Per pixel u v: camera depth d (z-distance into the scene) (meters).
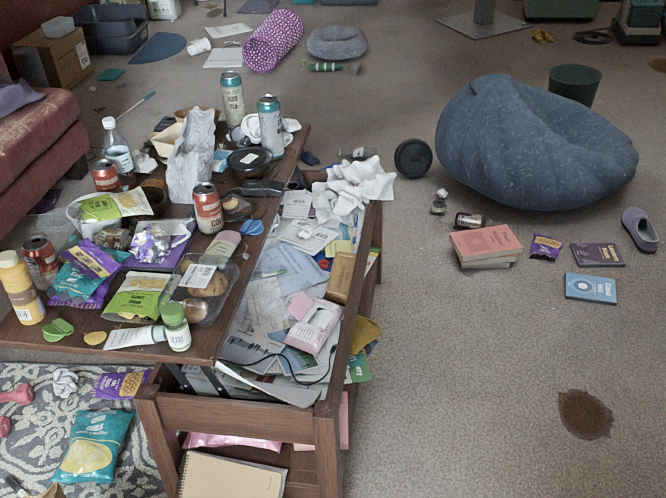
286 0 5.294
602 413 1.889
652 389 1.952
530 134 2.520
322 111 3.597
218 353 1.316
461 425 1.881
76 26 4.350
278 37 4.060
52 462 1.838
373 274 2.190
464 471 1.760
